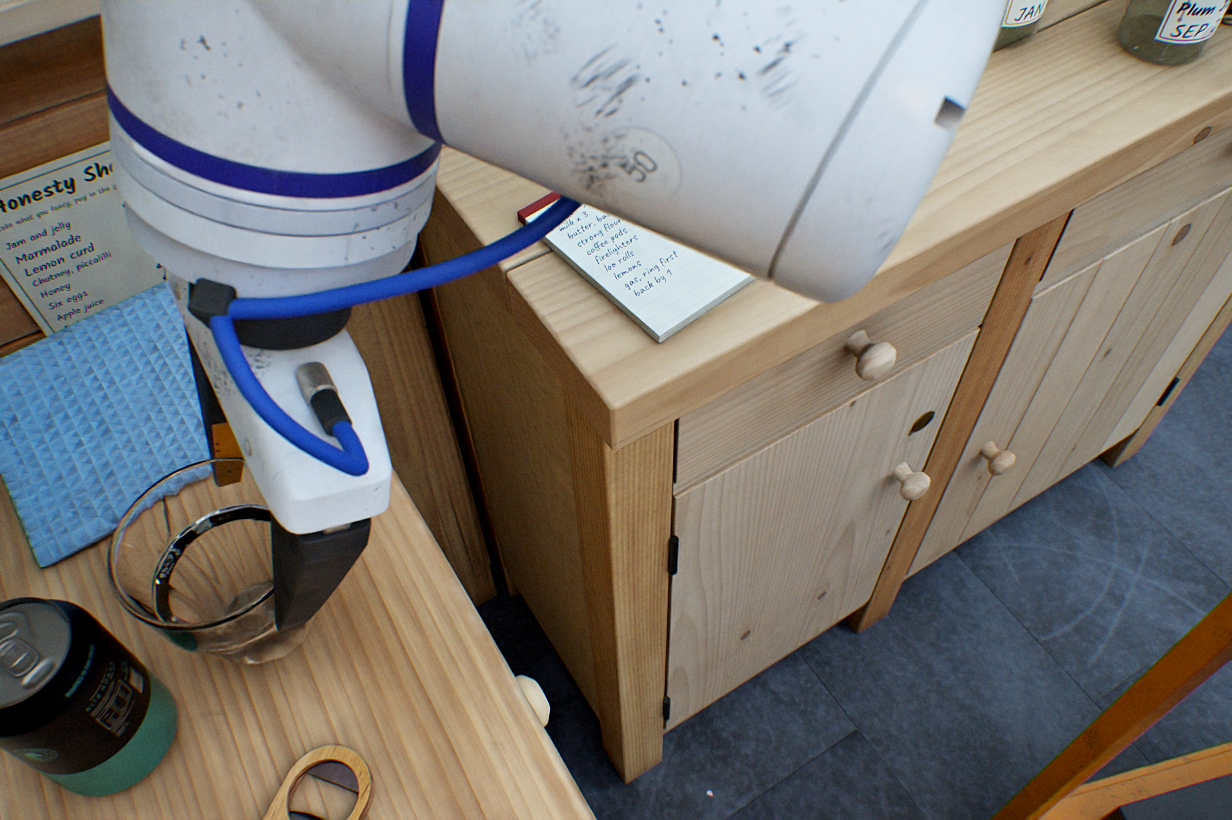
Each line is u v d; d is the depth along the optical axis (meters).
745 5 0.217
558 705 1.421
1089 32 0.824
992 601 1.501
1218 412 1.695
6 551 0.536
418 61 0.240
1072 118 0.760
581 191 0.260
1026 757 1.365
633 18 0.221
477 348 0.923
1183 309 1.223
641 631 0.983
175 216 0.291
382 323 0.984
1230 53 0.803
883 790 1.344
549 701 1.424
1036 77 0.790
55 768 0.420
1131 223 0.936
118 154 0.295
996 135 0.750
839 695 1.421
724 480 0.842
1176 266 1.095
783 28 0.217
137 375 0.588
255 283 0.306
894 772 1.357
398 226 0.316
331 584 0.395
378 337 0.994
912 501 1.168
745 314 0.651
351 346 0.363
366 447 0.350
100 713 0.410
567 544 0.970
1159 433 1.672
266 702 0.485
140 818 0.454
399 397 1.075
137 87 0.271
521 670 1.452
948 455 1.121
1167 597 1.499
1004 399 1.092
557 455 0.838
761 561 1.030
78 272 0.821
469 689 0.486
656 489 0.784
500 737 0.472
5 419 0.571
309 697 0.486
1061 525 1.574
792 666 1.448
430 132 0.266
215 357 0.366
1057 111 0.765
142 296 0.623
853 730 1.392
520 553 1.251
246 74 0.258
